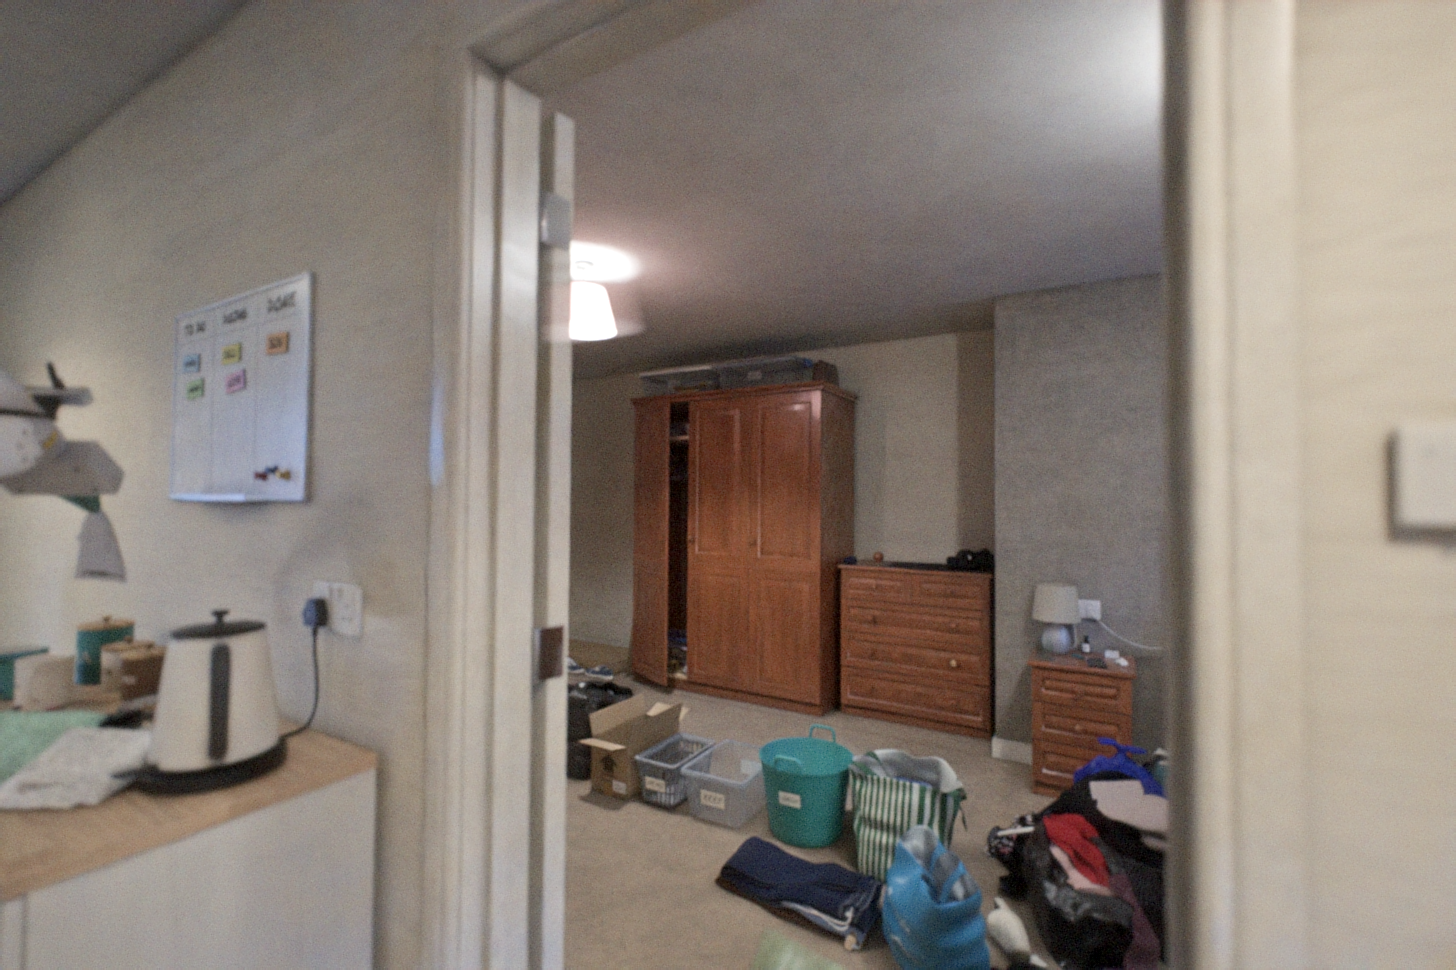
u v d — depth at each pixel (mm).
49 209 2118
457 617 977
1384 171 470
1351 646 473
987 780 3059
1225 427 501
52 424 940
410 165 1090
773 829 2531
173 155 1606
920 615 3758
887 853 2234
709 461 4367
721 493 4312
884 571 3871
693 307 3642
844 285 3250
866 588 3926
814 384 3971
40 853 755
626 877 2253
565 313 1160
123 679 1317
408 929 1039
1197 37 516
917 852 1998
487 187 1026
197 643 936
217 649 906
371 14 1163
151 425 1634
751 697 4180
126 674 1315
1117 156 2019
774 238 2672
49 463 952
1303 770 485
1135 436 3067
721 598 4291
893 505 4323
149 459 1635
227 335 1409
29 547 2136
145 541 1635
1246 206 496
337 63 1218
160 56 1592
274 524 1297
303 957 967
